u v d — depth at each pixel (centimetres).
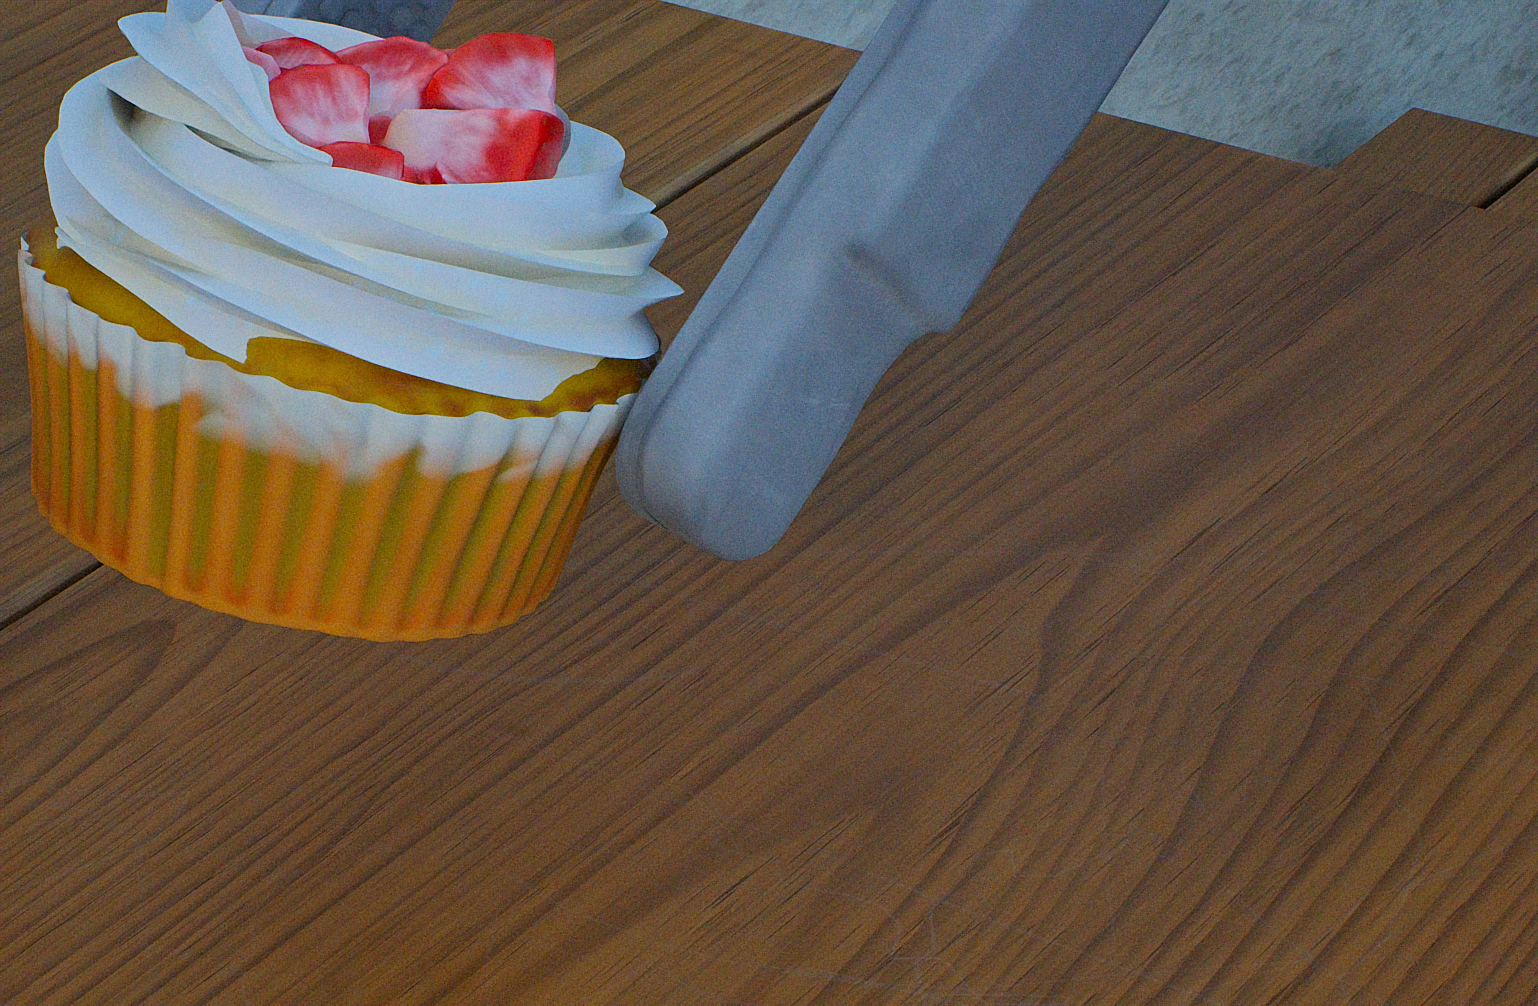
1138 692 42.9
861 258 36.9
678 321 51.2
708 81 57.3
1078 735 42.3
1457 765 41.1
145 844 42.5
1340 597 44.1
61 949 41.0
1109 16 37.9
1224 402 48.0
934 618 44.6
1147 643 43.7
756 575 45.8
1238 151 53.6
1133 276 50.9
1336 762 41.4
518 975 39.8
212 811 42.9
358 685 44.7
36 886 42.0
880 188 36.7
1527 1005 37.7
